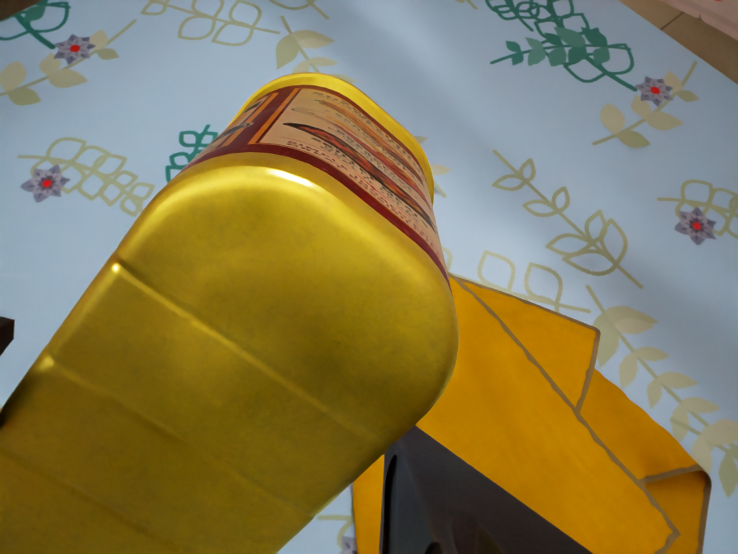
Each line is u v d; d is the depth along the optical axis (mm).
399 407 101
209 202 87
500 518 106
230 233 89
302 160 93
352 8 495
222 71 460
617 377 376
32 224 398
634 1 1751
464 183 430
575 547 103
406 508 110
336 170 97
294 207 87
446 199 423
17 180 411
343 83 157
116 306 94
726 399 374
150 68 458
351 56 473
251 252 90
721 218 429
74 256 390
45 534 114
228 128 120
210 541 114
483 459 321
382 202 101
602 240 416
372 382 99
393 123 161
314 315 95
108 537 114
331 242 90
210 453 106
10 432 104
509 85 470
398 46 480
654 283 405
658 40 499
